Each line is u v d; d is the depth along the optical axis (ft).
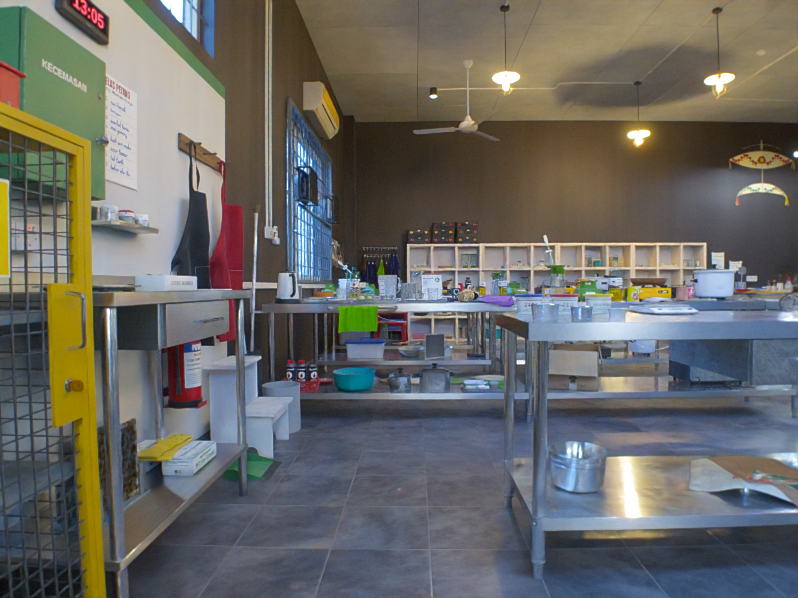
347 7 16.261
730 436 9.523
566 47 19.073
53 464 3.301
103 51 5.941
